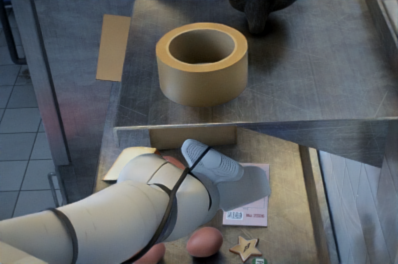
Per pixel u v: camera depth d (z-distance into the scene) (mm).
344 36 847
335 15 888
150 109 748
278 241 1410
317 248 1385
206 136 1637
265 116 728
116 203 610
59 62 2032
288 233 1426
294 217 1460
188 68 722
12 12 4125
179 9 921
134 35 874
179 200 690
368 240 998
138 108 751
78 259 572
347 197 1157
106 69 1547
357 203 1071
